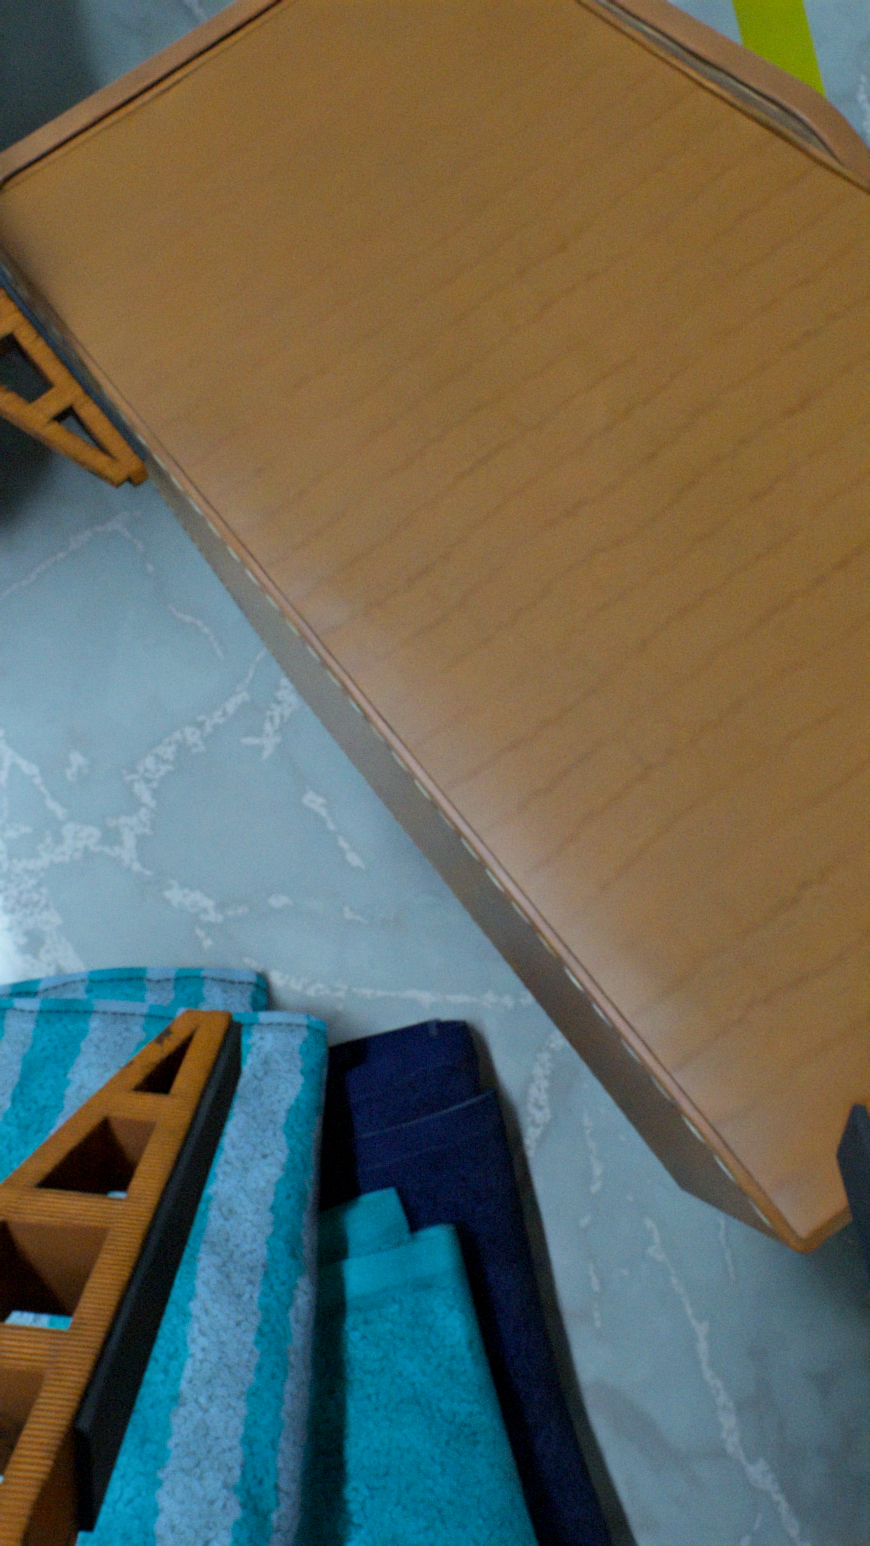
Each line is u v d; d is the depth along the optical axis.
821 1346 0.373
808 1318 0.374
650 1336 0.369
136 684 0.394
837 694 0.131
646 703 0.135
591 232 0.159
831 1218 0.113
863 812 0.126
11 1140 0.328
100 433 0.163
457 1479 0.307
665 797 0.130
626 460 0.146
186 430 0.158
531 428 0.150
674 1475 0.363
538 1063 0.381
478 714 0.137
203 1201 0.302
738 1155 0.116
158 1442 0.269
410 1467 0.304
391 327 0.159
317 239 0.166
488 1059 0.380
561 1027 0.264
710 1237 0.376
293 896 0.385
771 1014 0.120
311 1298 0.297
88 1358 0.079
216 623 0.399
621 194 0.160
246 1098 0.326
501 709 0.137
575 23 0.171
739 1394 0.369
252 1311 0.286
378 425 0.154
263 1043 0.340
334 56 0.177
